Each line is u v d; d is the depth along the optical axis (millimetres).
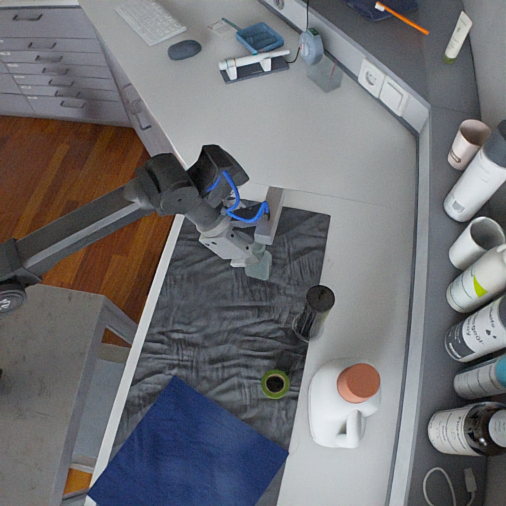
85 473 1366
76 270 1714
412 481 553
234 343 771
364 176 927
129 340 1035
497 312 483
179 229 879
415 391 648
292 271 830
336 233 866
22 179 1937
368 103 1027
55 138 2045
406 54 942
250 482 663
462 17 825
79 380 725
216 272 833
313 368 748
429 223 746
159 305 806
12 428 686
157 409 719
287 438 694
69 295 798
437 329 651
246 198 908
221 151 571
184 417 712
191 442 693
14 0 1337
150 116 1226
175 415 714
